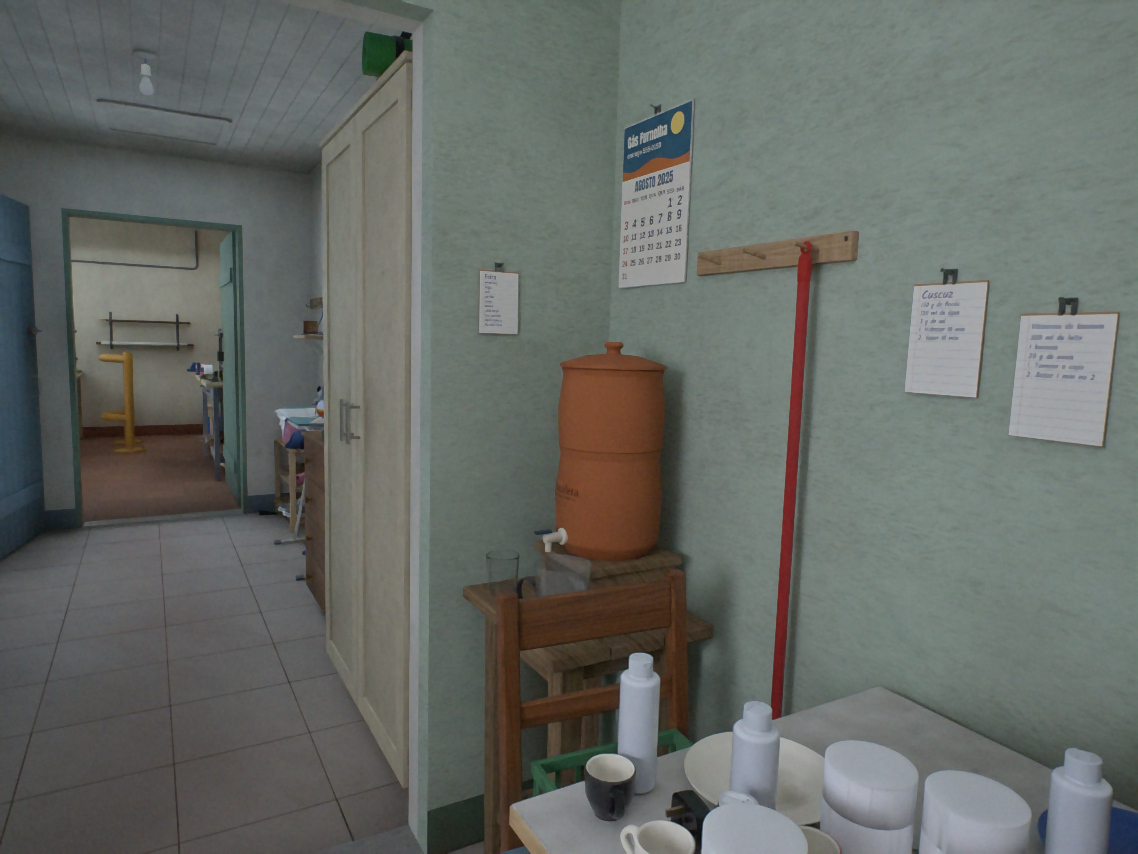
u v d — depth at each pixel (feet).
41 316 15.126
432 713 5.932
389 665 6.916
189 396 30.711
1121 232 3.015
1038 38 3.269
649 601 4.528
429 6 5.290
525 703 4.193
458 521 5.857
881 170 3.983
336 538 8.757
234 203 16.675
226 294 18.979
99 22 9.195
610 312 6.351
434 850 6.078
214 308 30.812
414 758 6.267
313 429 12.853
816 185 4.370
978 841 2.233
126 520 16.554
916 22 3.778
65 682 8.895
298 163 16.446
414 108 5.750
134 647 9.932
